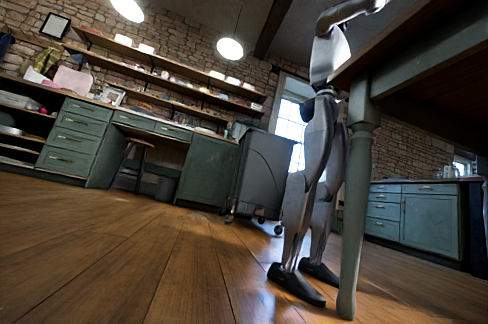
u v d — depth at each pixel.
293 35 2.991
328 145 0.659
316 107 0.697
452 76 0.577
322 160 0.648
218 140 2.225
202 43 3.097
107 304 0.356
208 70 3.056
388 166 3.809
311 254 0.803
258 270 0.697
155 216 1.243
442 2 0.403
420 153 4.116
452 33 0.415
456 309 0.752
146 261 0.569
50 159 1.769
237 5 2.715
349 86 0.719
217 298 0.457
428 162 4.138
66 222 0.752
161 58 2.621
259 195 1.611
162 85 2.751
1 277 0.365
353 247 0.524
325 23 0.798
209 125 2.930
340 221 3.174
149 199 2.053
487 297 1.057
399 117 0.676
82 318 0.312
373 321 0.513
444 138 0.730
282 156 1.709
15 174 1.707
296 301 0.529
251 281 0.592
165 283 0.472
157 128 2.066
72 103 1.883
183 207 2.018
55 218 0.771
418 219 2.258
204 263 0.651
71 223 0.754
